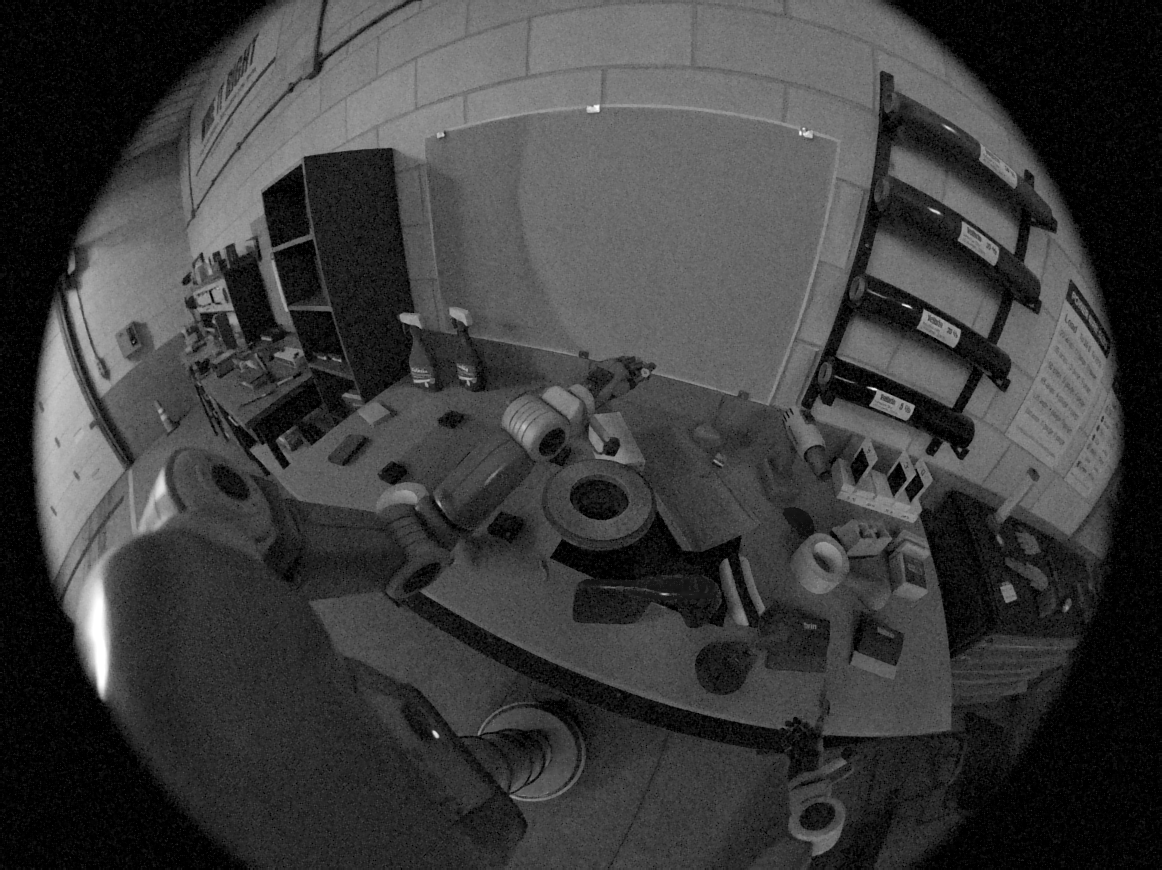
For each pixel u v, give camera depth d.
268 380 1.157
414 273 1.026
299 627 0.089
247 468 1.903
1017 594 0.318
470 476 0.338
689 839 0.613
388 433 0.879
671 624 0.516
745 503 0.717
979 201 0.237
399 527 0.301
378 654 1.139
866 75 0.217
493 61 0.478
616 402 1.017
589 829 0.677
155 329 1.770
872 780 0.587
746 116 0.421
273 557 0.151
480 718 1.001
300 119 0.666
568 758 0.810
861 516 0.679
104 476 1.248
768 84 0.352
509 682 1.127
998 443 0.493
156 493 0.080
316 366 1.062
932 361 0.533
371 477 0.748
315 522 0.200
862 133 0.327
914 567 0.495
